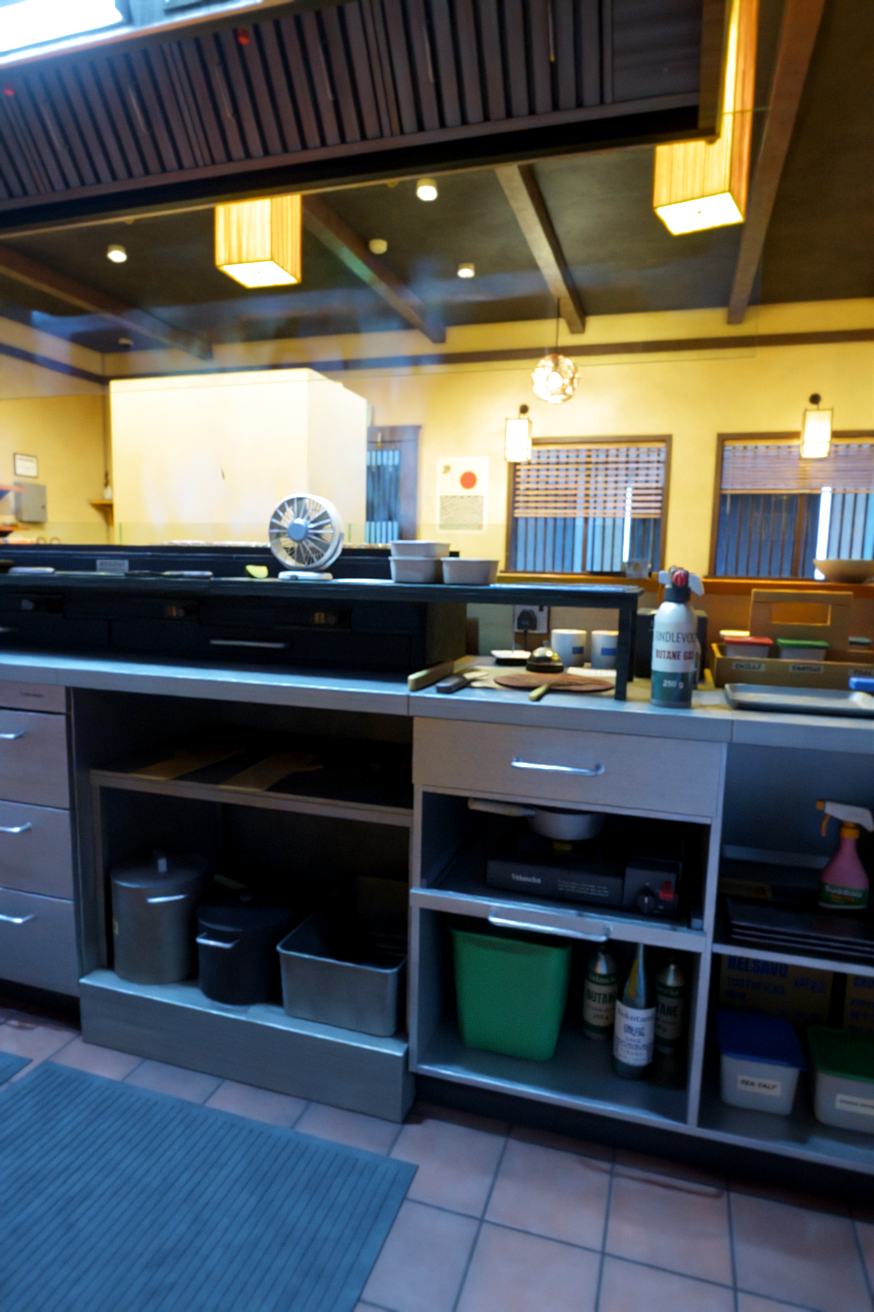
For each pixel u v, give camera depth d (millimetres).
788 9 2275
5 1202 1277
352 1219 1267
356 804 1510
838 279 4715
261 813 2194
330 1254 1199
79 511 6721
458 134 1709
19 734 1655
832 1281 1170
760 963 1617
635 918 1362
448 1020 1646
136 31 1338
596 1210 1299
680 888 1494
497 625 1940
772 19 2482
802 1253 1219
